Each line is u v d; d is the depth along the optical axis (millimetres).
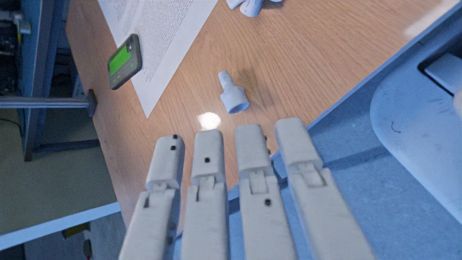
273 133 271
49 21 928
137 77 498
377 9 196
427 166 497
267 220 75
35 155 1571
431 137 491
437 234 778
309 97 239
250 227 74
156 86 445
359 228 68
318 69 232
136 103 507
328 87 226
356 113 925
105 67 626
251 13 258
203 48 349
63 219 1446
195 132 370
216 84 333
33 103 597
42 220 1366
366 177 909
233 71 310
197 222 78
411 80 510
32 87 1115
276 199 80
